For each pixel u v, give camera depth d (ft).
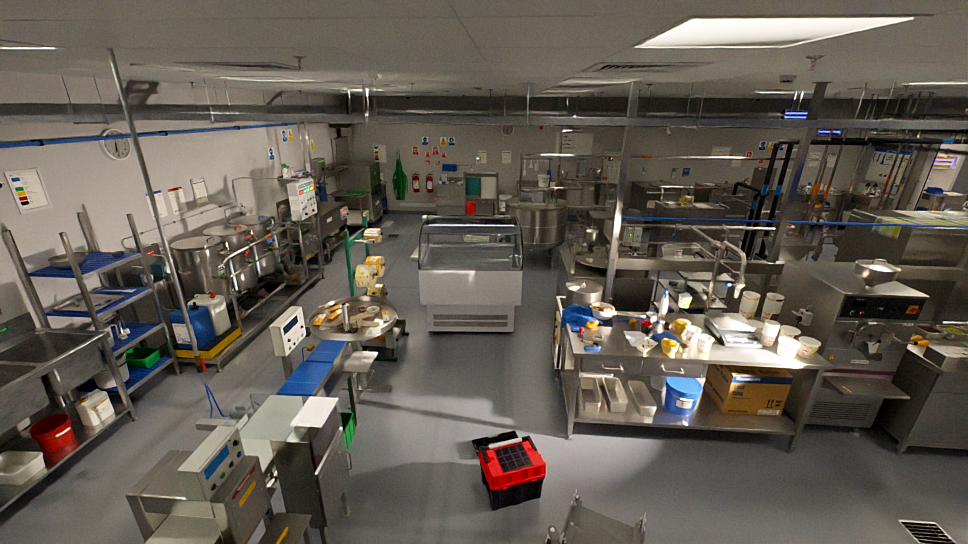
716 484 10.137
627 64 7.210
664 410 11.556
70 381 10.265
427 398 13.035
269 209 21.954
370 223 32.351
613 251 13.793
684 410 11.263
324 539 8.147
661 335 11.049
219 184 18.113
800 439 11.541
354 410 11.616
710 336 10.508
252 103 20.205
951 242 13.404
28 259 10.995
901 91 17.278
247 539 6.328
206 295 14.560
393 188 34.173
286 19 3.762
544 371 14.416
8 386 8.856
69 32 4.562
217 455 5.917
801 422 10.681
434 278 15.592
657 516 9.330
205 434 11.540
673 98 30.315
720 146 31.222
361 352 11.131
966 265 13.056
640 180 32.625
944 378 10.004
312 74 10.476
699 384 11.351
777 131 30.575
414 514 9.329
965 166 30.756
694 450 11.139
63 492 9.786
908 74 9.030
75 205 12.136
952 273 13.150
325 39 4.886
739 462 10.773
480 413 12.417
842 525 9.164
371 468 10.503
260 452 7.513
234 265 16.776
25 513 9.278
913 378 10.604
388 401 12.889
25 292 10.953
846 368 10.830
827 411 11.340
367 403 12.794
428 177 33.360
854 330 10.426
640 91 19.524
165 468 6.306
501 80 12.223
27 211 10.897
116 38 4.954
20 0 3.153
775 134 30.659
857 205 31.242
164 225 15.215
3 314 10.490
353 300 13.618
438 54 6.239
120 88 6.021
